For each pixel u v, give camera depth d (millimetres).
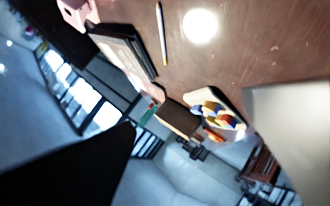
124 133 66
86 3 259
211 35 195
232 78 252
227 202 6032
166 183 6486
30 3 1216
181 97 549
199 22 186
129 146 67
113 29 374
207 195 6444
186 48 267
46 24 1753
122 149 61
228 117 365
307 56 102
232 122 369
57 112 3626
